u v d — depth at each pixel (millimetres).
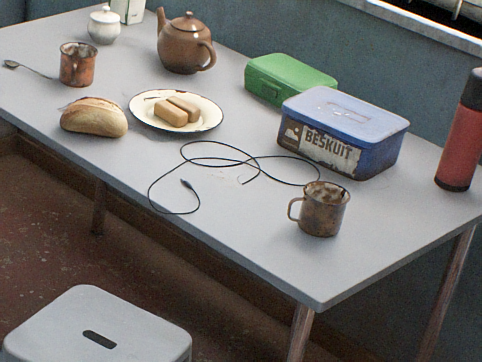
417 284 2806
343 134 2345
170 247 3444
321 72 2668
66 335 1985
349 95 2505
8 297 3160
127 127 2421
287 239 2147
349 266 2088
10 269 3279
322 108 2432
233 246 2106
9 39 2833
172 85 2697
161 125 2468
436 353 2834
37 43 2830
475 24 2542
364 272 2075
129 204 3526
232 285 3293
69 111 2396
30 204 3603
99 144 2401
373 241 2173
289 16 2825
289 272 2050
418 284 2804
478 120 2277
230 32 2988
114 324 2027
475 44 2449
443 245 2710
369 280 2072
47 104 2540
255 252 2096
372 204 2297
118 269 3337
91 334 1994
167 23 2743
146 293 3246
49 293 3197
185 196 2248
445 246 2707
